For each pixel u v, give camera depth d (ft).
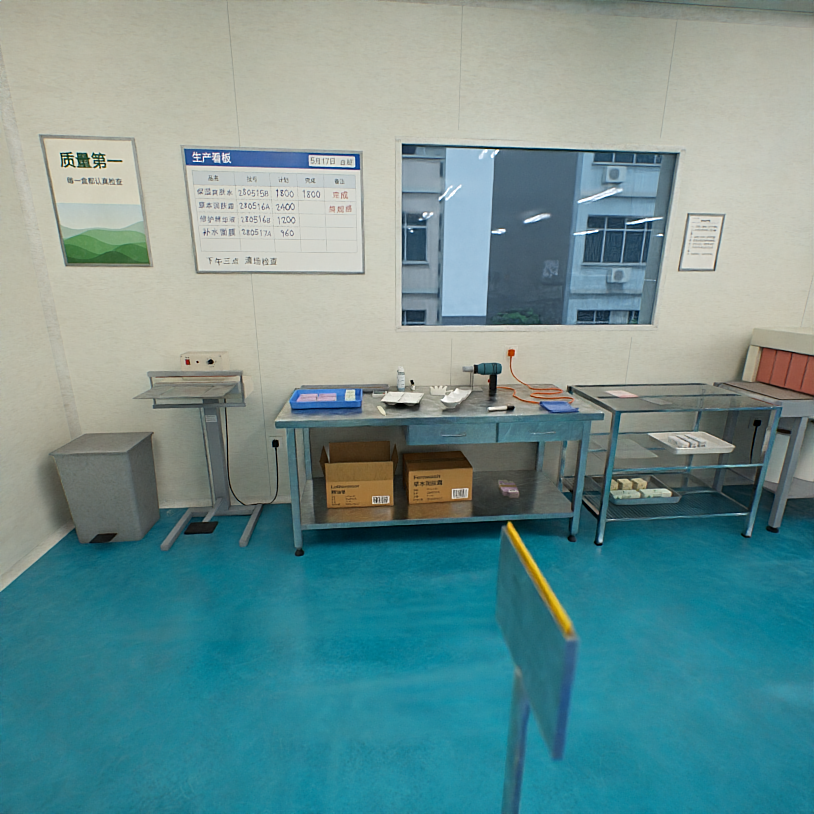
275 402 8.985
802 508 9.370
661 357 9.518
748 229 8.937
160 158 7.627
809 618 6.311
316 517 7.752
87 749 4.507
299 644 5.816
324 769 4.335
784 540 8.209
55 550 7.793
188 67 7.311
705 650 5.755
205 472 9.250
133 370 8.549
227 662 5.538
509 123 7.994
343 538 8.199
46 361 8.038
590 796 4.120
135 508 7.910
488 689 5.191
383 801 4.072
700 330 9.433
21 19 6.936
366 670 5.435
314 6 7.247
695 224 8.789
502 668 5.473
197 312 8.371
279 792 4.139
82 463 7.536
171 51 7.230
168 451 9.052
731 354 9.654
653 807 4.036
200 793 4.128
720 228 8.858
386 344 8.877
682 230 8.817
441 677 5.344
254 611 6.389
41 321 7.936
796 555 7.761
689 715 4.893
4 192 7.177
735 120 8.346
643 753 4.497
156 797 4.094
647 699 5.077
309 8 7.248
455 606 6.507
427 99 7.767
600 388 9.580
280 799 4.083
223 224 7.983
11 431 7.209
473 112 7.891
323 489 8.785
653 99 8.112
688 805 4.053
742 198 8.757
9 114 7.237
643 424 9.918
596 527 8.608
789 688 5.224
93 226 7.795
